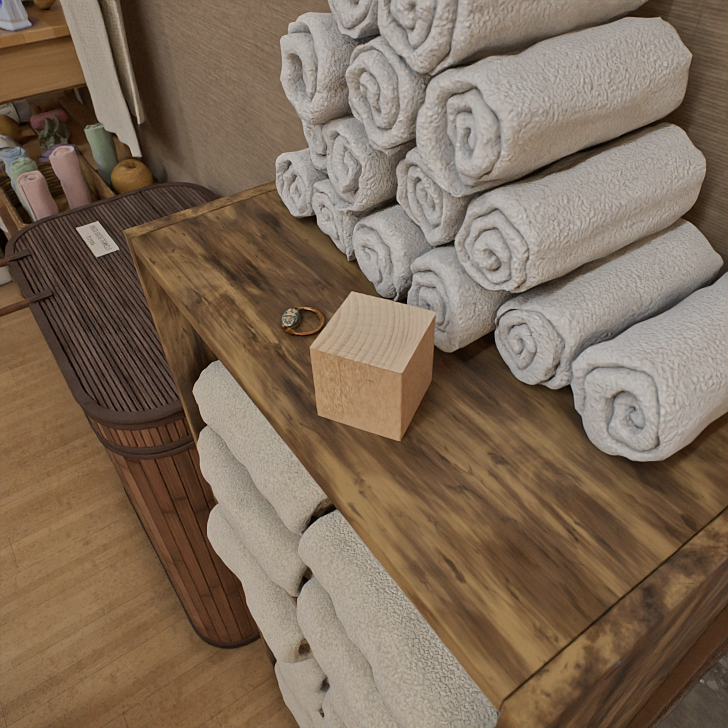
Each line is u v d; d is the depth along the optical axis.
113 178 1.243
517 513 0.288
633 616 0.250
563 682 0.233
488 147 0.279
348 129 0.358
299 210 0.469
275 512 0.531
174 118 1.137
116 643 1.135
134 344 0.783
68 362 0.759
